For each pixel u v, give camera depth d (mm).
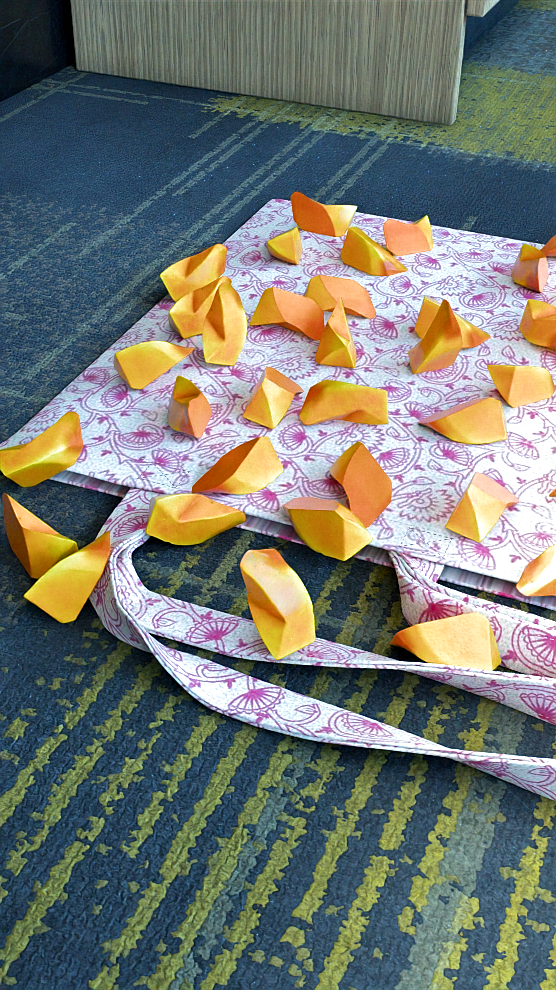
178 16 1204
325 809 482
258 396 686
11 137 1115
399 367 753
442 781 495
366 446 678
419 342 751
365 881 455
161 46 1230
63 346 791
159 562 609
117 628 557
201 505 612
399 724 520
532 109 1201
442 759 505
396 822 477
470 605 547
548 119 1177
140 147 1098
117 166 1058
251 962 426
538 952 431
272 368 719
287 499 634
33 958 427
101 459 663
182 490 640
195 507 611
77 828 473
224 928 437
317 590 593
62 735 513
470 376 744
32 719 520
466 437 678
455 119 1166
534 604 585
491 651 529
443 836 472
